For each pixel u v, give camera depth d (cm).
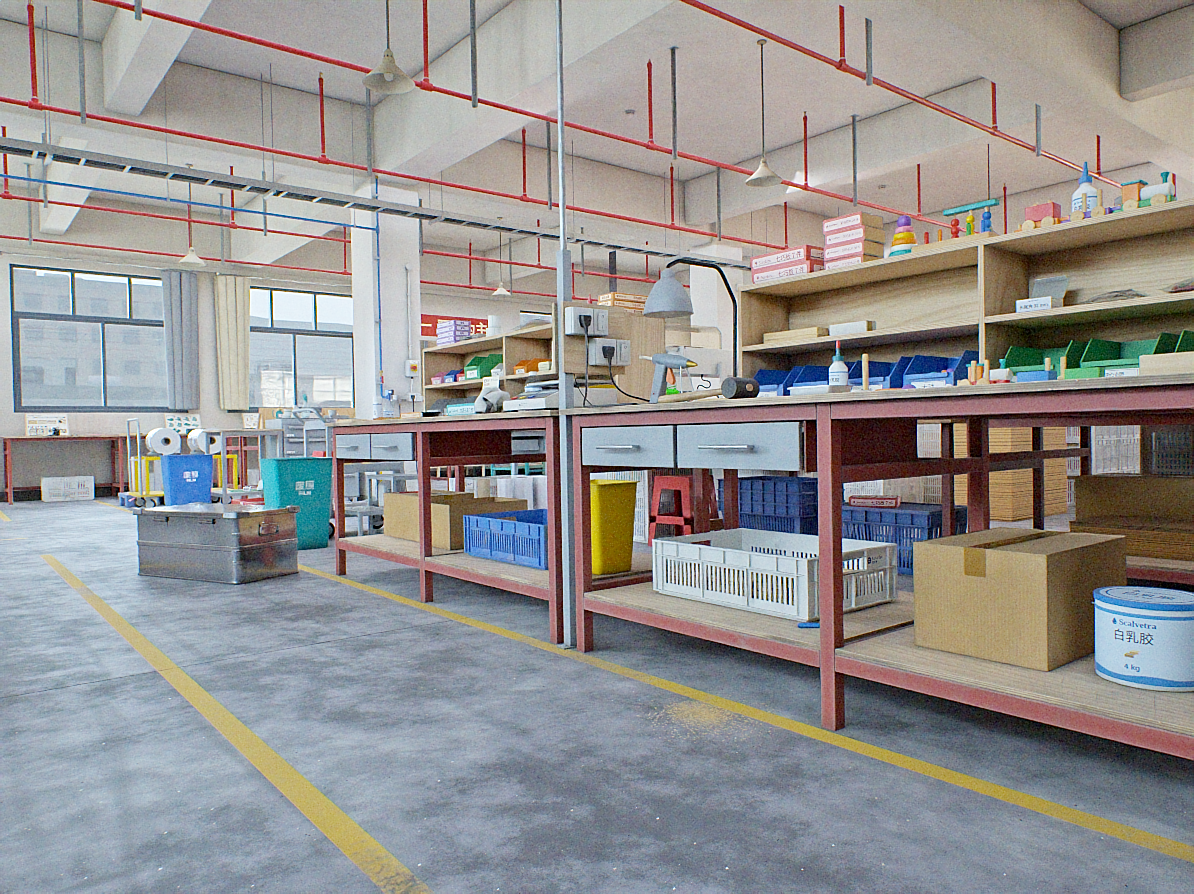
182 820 155.1
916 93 804.6
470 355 468.7
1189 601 160.2
